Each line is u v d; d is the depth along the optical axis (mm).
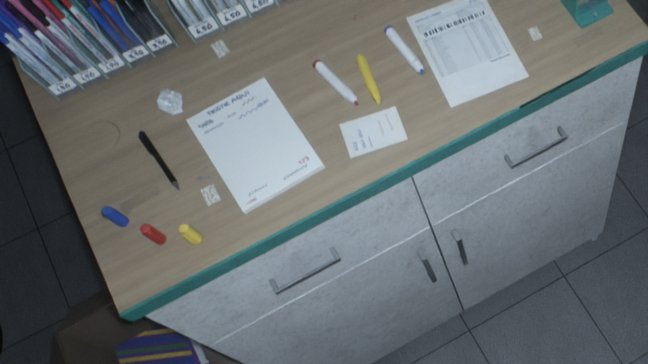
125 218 972
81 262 1936
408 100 1052
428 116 1043
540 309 1885
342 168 1013
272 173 1001
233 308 1112
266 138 1020
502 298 1896
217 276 984
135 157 1021
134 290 950
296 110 1047
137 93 1058
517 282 1911
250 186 994
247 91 1048
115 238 977
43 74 1008
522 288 1905
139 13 1056
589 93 1149
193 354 1795
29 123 2090
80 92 1059
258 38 1092
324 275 1188
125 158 1020
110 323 1704
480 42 1088
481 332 1863
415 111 1046
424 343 1853
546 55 1080
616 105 1244
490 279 1693
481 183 1215
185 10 1036
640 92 2120
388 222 1150
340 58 1079
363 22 1102
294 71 1071
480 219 1348
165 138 1031
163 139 1031
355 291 1316
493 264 1612
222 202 995
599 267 1926
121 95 1057
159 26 1050
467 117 1042
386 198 1079
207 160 1018
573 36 1092
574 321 1873
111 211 947
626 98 1242
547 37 1091
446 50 1083
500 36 1092
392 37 1074
